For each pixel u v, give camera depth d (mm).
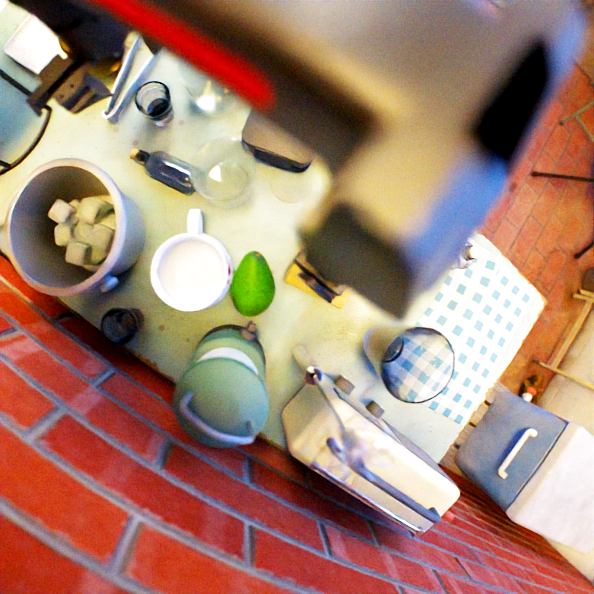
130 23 96
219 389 326
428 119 62
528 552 819
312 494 480
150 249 495
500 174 129
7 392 259
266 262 469
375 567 381
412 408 570
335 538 400
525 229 1504
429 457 530
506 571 593
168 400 468
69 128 459
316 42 65
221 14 67
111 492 253
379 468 426
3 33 420
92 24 194
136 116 472
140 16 89
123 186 481
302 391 512
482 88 62
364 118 70
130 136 474
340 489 555
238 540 298
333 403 416
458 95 62
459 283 556
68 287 354
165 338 510
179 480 331
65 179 380
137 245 450
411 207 62
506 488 850
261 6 65
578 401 1398
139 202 486
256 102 98
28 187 342
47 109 440
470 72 62
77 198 444
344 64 66
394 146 62
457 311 546
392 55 66
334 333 541
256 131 448
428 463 455
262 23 66
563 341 1594
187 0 67
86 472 252
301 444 411
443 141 62
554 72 69
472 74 62
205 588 221
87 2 98
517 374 1571
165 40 96
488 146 123
